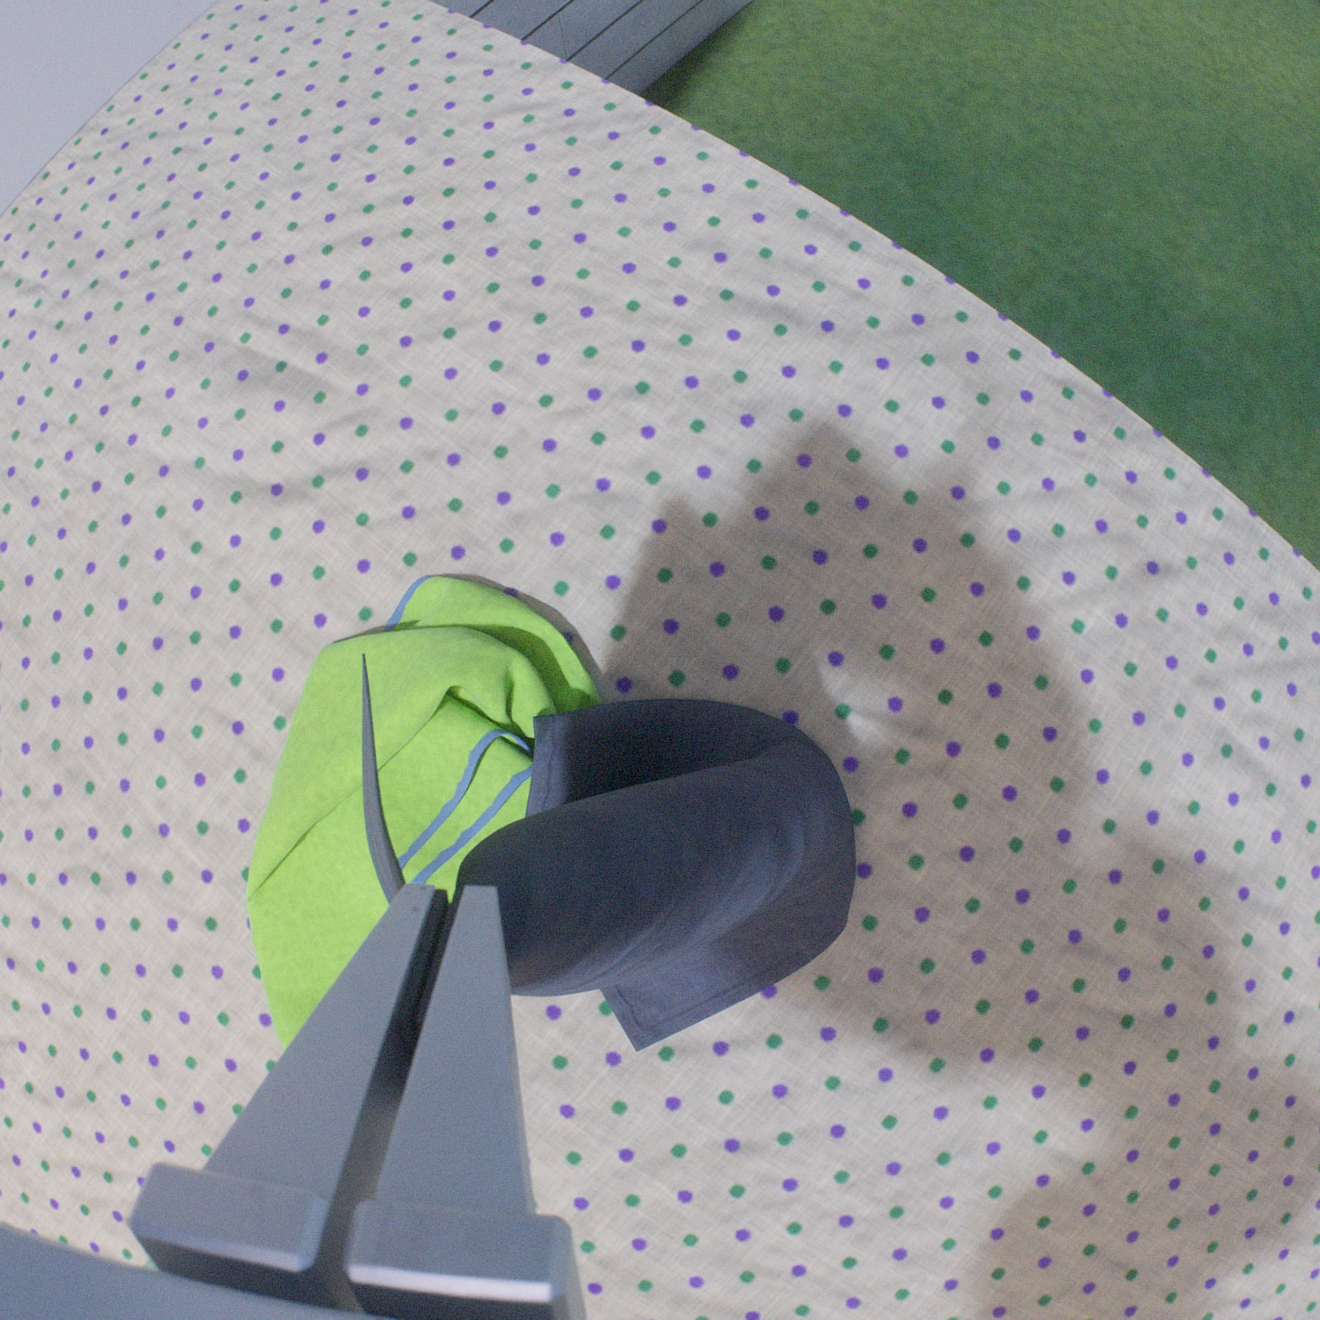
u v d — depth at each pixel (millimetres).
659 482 497
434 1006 130
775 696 472
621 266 526
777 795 357
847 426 500
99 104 583
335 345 524
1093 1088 422
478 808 453
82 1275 73
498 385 513
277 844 444
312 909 455
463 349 519
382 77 570
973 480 491
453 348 519
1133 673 466
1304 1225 391
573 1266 92
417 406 513
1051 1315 394
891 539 486
